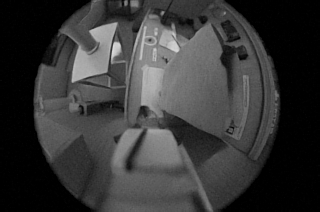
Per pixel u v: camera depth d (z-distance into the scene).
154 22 0.337
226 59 0.156
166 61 0.396
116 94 1.108
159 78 0.411
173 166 0.060
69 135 0.063
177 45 0.401
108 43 0.278
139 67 0.375
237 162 0.090
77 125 0.234
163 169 0.054
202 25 0.302
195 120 0.142
